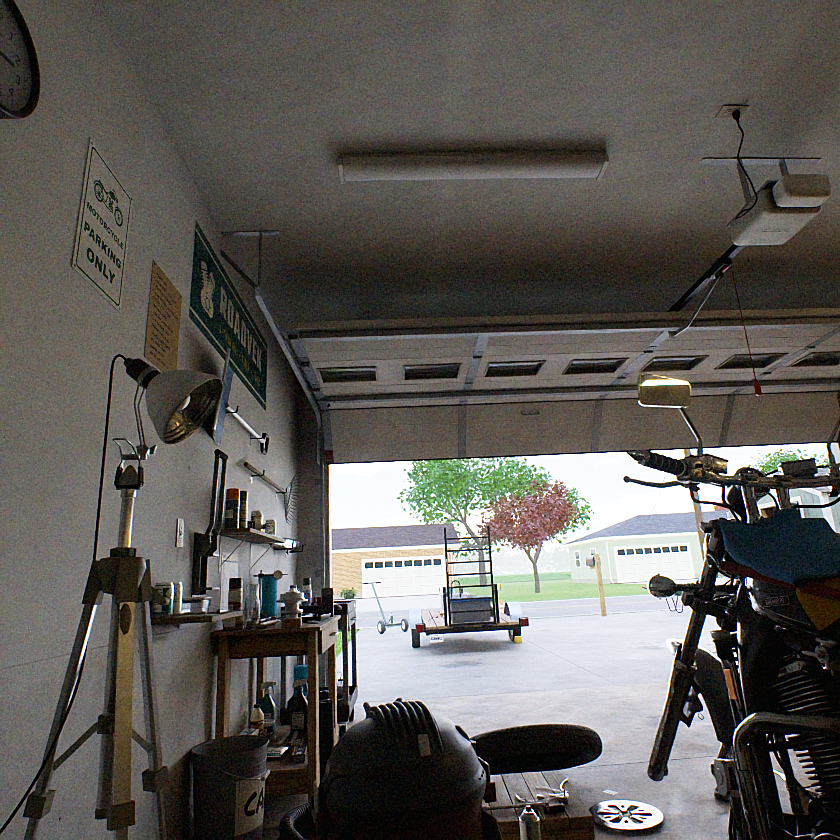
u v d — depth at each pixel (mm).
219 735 2541
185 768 2268
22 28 1361
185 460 2457
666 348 4063
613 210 3092
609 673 5543
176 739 2195
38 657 1403
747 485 1437
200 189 2756
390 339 3677
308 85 2209
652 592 1547
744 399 5208
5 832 1231
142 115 2131
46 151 1515
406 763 1656
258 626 2656
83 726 1564
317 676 2672
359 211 2992
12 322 1358
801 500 10855
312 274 3580
